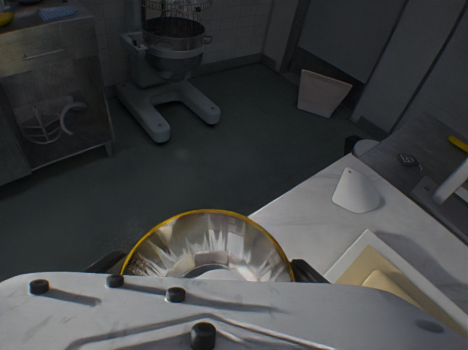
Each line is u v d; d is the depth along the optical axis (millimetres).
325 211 521
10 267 1119
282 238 466
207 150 1840
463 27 1460
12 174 1259
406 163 733
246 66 2803
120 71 2008
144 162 1681
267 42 2751
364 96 2191
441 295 416
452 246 505
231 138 1965
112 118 1924
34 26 929
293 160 1901
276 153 1925
